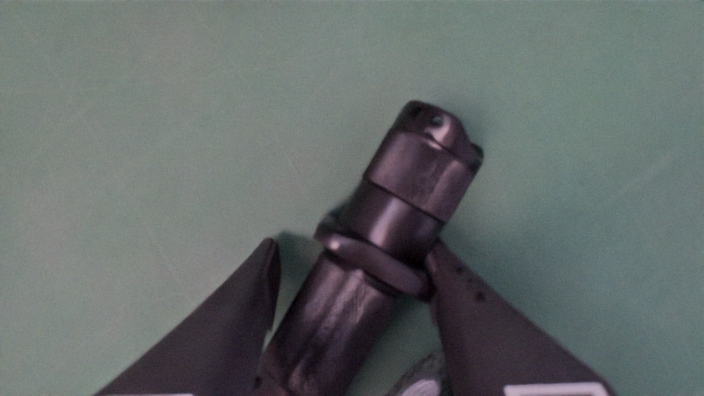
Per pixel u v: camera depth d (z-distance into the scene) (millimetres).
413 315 168
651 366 169
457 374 110
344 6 161
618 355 169
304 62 162
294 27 161
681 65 161
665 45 161
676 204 165
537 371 93
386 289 138
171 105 163
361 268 136
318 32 161
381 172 139
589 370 93
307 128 164
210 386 96
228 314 117
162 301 168
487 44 161
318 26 161
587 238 166
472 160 138
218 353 104
